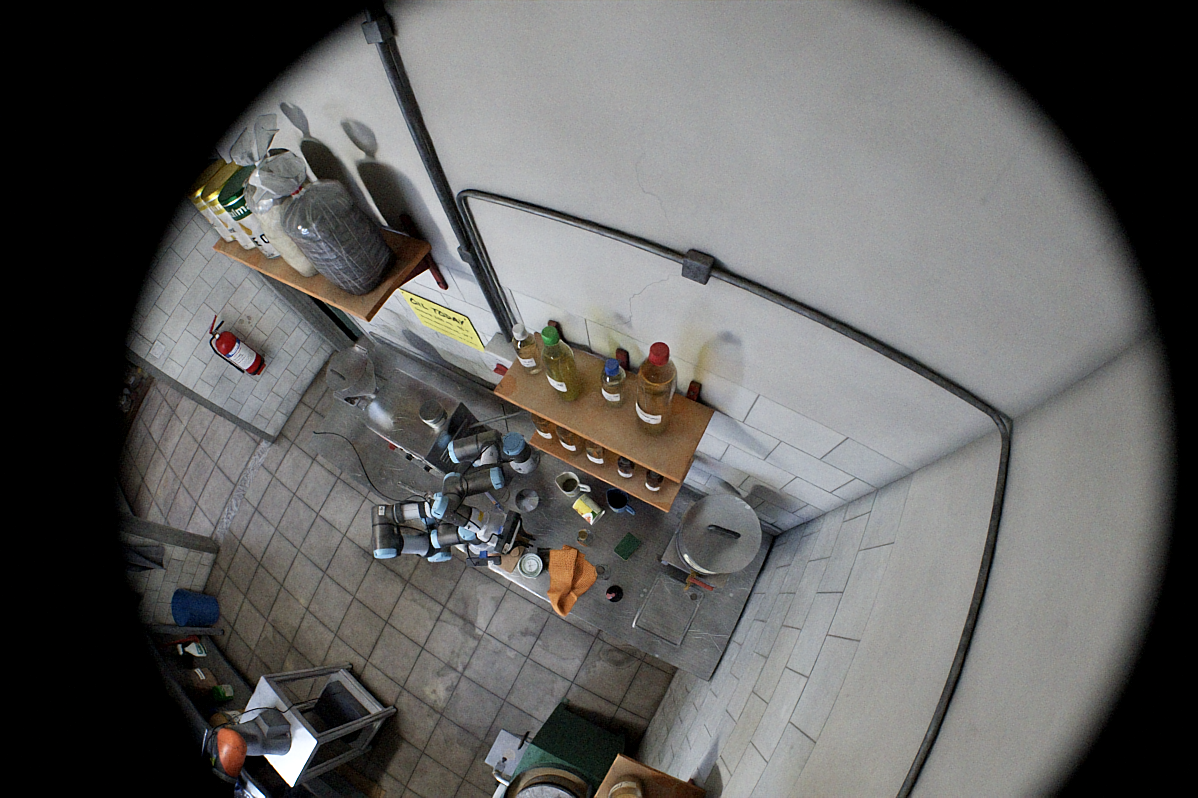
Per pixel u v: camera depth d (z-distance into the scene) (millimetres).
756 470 1183
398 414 1421
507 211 654
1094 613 256
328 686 1945
